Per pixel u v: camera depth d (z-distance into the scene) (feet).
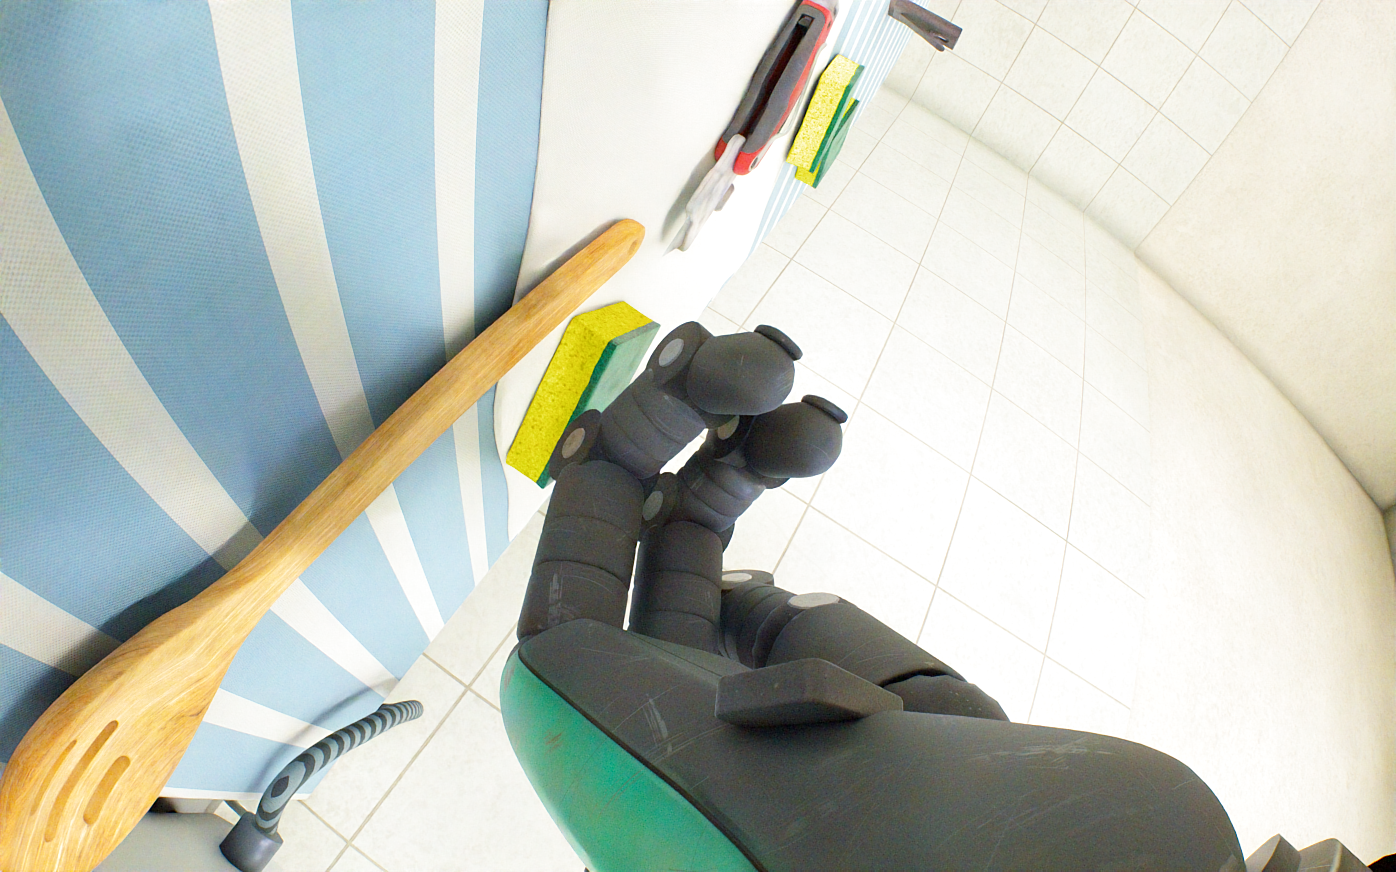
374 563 0.712
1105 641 1.819
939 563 1.858
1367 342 2.676
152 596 0.354
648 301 1.185
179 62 0.198
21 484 0.214
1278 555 2.370
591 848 0.222
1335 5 1.660
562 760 0.257
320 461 0.497
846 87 1.271
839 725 0.199
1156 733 1.669
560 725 0.272
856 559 1.805
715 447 0.544
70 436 0.239
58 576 0.258
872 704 0.207
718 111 0.889
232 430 0.372
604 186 0.705
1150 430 2.575
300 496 0.493
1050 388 2.475
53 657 0.267
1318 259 2.692
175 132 0.219
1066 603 1.874
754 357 0.440
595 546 0.466
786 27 0.875
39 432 0.217
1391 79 1.629
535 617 0.429
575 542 0.465
